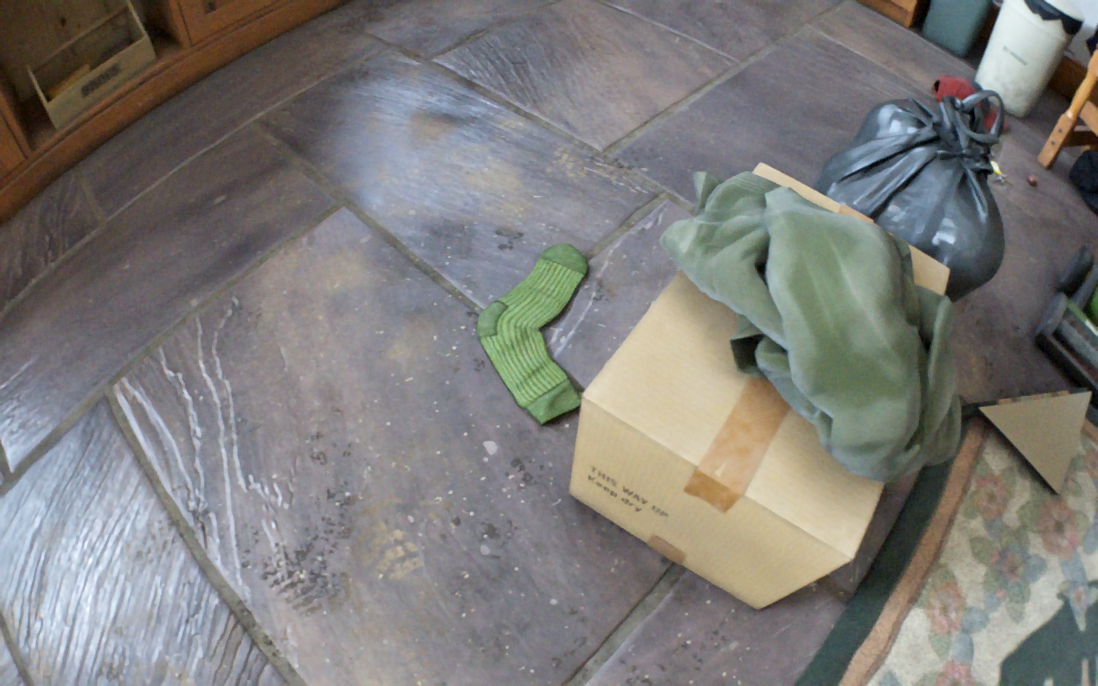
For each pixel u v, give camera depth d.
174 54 1.287
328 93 1.310
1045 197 1.247
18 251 1.027
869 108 1.371
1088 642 0.610
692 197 1.129
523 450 0.833
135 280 0.982
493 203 1.100
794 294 0.510
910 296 0.481
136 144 1.228
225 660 0.632
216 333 0.921
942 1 1.573
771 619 0.701
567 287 0.984
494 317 0.946
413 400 0.869
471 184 1.128
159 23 1.347
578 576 0.735
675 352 0.606
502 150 1.188
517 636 0.687
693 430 0.558
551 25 1.507
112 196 1.121
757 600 0.680
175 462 0.787
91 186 1.145
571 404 0.867
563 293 0.977
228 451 0.806
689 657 0.675
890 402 0.456
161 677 0.602
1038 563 0.703
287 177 1.139
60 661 0.578
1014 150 1.356
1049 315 0.933
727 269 0.560
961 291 0.762
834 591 0.721
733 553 0.619
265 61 1.418
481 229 1.062
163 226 1.062
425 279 0.994
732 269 0.554
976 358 0.940
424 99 1.290
